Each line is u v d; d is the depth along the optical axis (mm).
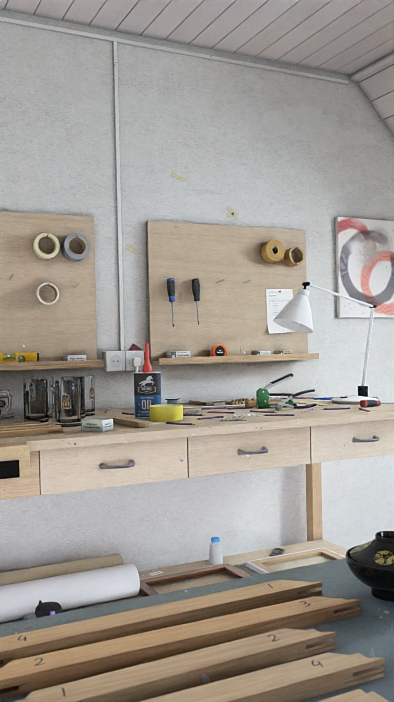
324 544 3218
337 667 747
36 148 2795
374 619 917
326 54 3229
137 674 741
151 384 2522
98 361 2787
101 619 891
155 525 3030
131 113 2974
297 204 3354
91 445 2060
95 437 2065
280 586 997
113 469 2135
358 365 3521
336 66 3373
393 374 3623
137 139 2987
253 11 2791
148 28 2922
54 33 2825
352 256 3475
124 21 2854
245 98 3223
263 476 3273
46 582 2451
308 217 3382
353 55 3247
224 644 810
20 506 2771
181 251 3047
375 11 2814
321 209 3416
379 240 3552
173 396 3066
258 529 3262
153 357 2990
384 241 3566
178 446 2232
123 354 2919
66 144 2849
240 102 3212
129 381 2974
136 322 2988
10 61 2748
